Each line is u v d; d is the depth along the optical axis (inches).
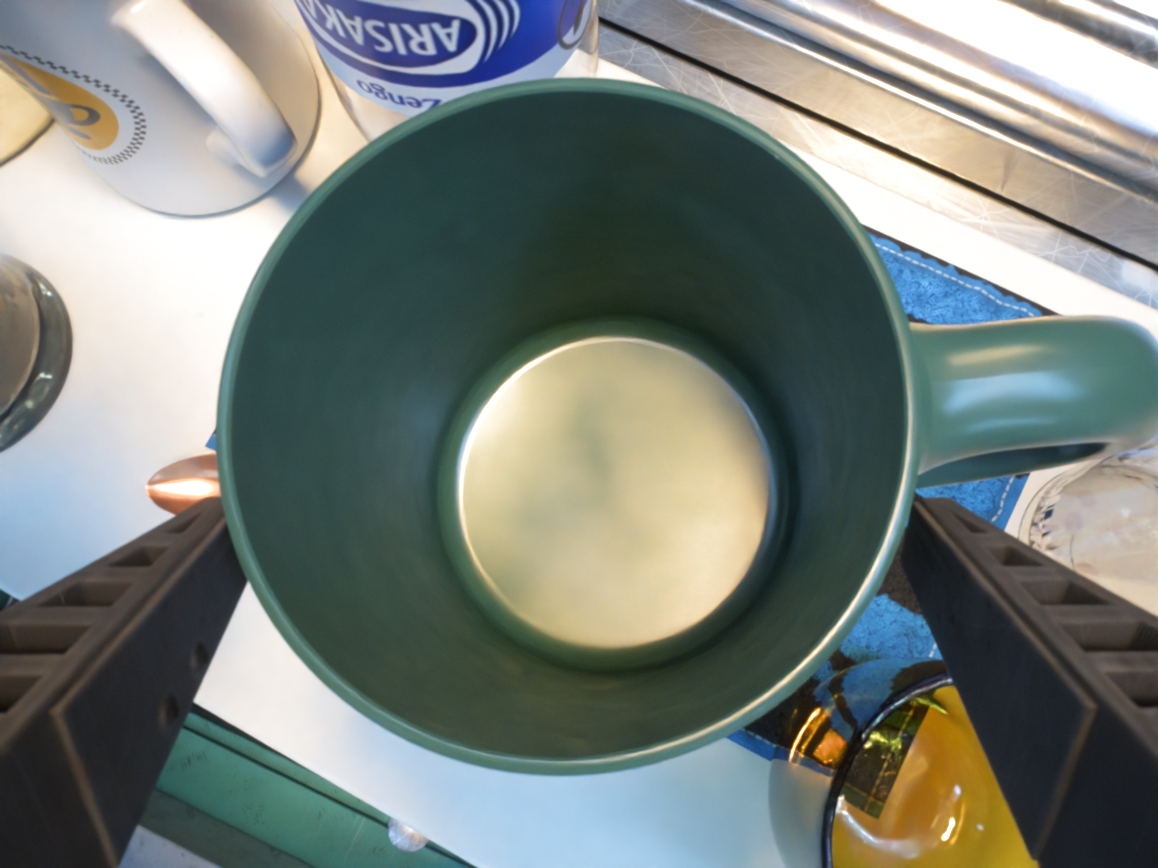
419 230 5.03
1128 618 3.36
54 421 11.66
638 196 5.22
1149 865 2.63
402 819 10.51
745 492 7.59
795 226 4.41
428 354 6.44
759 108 13.27
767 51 12.47
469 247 5.59
